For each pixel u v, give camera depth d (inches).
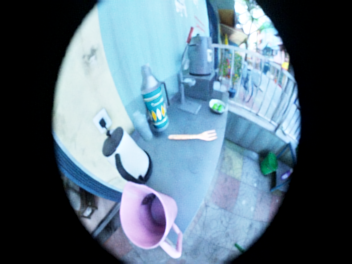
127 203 4.23
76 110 4.94
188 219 6.75
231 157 35.76
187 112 22.84
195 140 15.94
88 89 6.56
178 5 13.32
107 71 8.99
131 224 3.12
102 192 15.13
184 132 17.95
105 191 16.56
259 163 24.93
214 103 22.40
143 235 2.79
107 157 6.13
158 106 15.62
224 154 38.45
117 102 12.96
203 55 18.93
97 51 5.56
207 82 21.37
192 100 27.15
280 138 12.32
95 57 5.72
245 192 20.02
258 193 15.09
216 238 11.25
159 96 14.97
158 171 12.64
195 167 12.16
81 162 6.07
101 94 9.33
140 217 4.76
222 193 25.16
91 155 8.69
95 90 7.96
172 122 20.97
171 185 10.73
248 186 21.06
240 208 16.20
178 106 25.11
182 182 10.83
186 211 7.64
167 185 10.79
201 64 20.82
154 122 17.70
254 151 30.71
